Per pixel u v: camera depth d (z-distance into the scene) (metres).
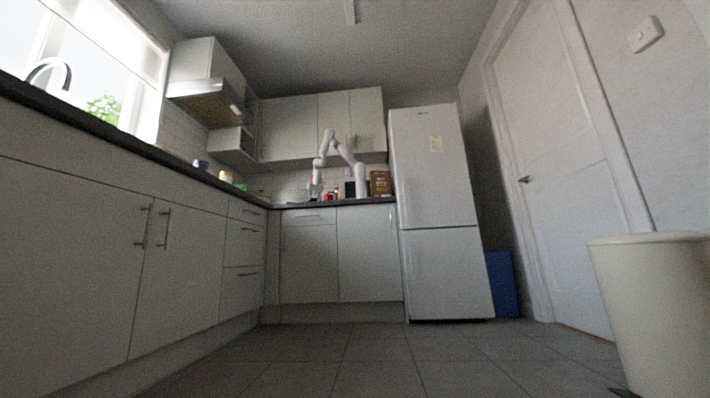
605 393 0.796
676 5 0.821
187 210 1.156
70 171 0.716
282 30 2.024
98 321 0.759
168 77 1.832
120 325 0.822
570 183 1.386
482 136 2.279
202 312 1.205
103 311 0.774
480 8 1.916
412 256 1.758
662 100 0.879
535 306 1.658
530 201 1.747
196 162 1.368
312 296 1.834
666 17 0.850
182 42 1.908
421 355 1.164
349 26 2.015
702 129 0.780
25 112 0.630
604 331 1.241
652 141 0.919
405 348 1.262
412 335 1.463
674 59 0.837
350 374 1.006
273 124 2.551
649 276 0.689
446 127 1.982
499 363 1.044
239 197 1.617
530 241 1.729
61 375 0.663
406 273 1.735
